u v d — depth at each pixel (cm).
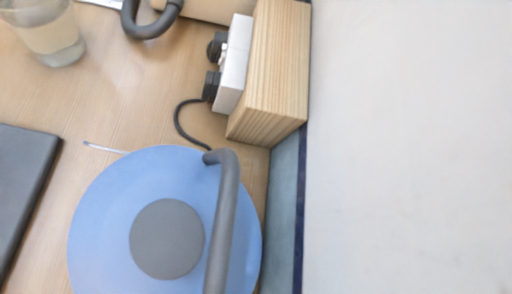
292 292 29.2
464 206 13.9
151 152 32.6
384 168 19.9
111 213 27.2
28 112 45.1
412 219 16.7
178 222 23.0
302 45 38.9
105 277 25.4
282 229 35.3
